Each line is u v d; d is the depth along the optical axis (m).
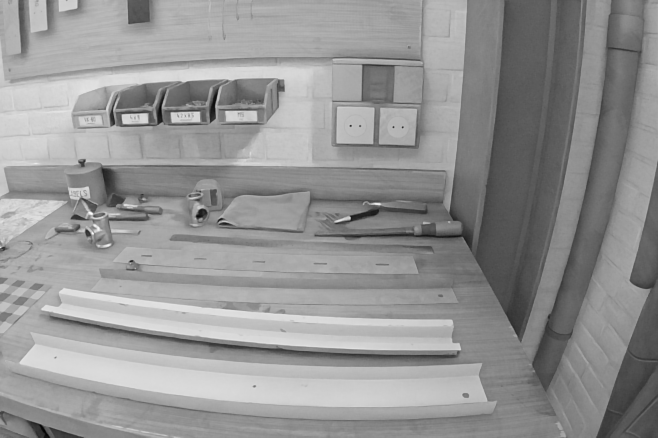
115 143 0.982
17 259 0.659
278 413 0.383
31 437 0.450
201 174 0.971
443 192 0.958
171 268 0.668
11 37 0.839
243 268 0.675
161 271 0.657
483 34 0.723
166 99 0.785
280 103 0.929
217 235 0.793
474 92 0.797
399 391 0.422
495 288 0.956
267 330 0.523
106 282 0.612
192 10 0.840
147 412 0.378
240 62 0.897
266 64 0.898
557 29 0.717
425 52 0.870
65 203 0.939
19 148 0.999
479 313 0.555
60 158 1.006
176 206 0.932
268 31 0.854
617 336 0.859
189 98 0.913
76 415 0.357
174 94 0.824
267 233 0.805
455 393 0.414
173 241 0.763
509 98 0.787
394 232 0.785
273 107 0.865
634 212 0.837
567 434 1.005
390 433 0.368
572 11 0.652
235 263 0.690
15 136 0.988
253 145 0.969
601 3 0.789
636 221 0.828
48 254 0.687
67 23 0.852
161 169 0.971
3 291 0.554
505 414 0.378
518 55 0.753
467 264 0.689
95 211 0.894
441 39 0.859
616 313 0.874
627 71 0.744
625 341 0.819
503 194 0.865
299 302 0.587
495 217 0.886
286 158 0.977
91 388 0.389
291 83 0.911
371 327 0.508
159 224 0.835
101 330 0.499
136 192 0.997
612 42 0.751
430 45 0.864
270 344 0.488
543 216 0.813
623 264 0.866
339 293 0.610
